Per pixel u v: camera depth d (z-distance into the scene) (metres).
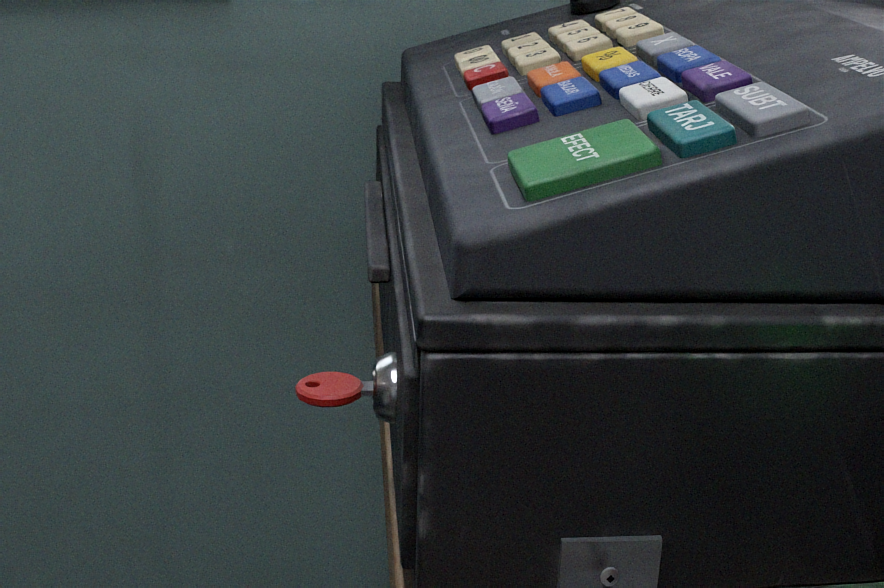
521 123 0.481
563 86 0.498
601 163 0.387
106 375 0.845
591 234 0.379
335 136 0.805
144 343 0.840
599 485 0.397
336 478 0.887
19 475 0.864
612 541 0.401
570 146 0.412
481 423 0.385
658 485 0.399
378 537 0.906
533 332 0.377
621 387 0.386
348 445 0.879
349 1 0.777
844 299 0.396
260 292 0.836
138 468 0.870
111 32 0.769
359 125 0.804
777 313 0.386
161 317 0.835
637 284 0.386
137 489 0.875
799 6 0.560
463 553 0.400
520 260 0.380
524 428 0.387
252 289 0.834
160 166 0.801
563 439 0.390
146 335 0.838
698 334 0.382
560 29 0.624
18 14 0.759
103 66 0.775
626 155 0.387
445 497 0.393
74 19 0.764
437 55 0.683
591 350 0.382
